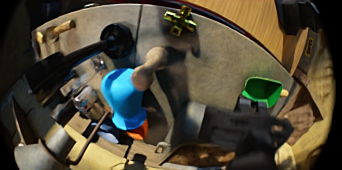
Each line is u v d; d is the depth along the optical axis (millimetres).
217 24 167
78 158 200
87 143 263
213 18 594
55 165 73
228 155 330
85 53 126
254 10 163
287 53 179
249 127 78
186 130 213
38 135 248
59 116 277
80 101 289
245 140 79
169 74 259
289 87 176
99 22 201
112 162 417
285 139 50
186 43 207
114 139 491
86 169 313
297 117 450
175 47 217
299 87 391
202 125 105
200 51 210
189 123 227
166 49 223
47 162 56
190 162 355
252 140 64
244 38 165
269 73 186
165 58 205
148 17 186
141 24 197
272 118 62
